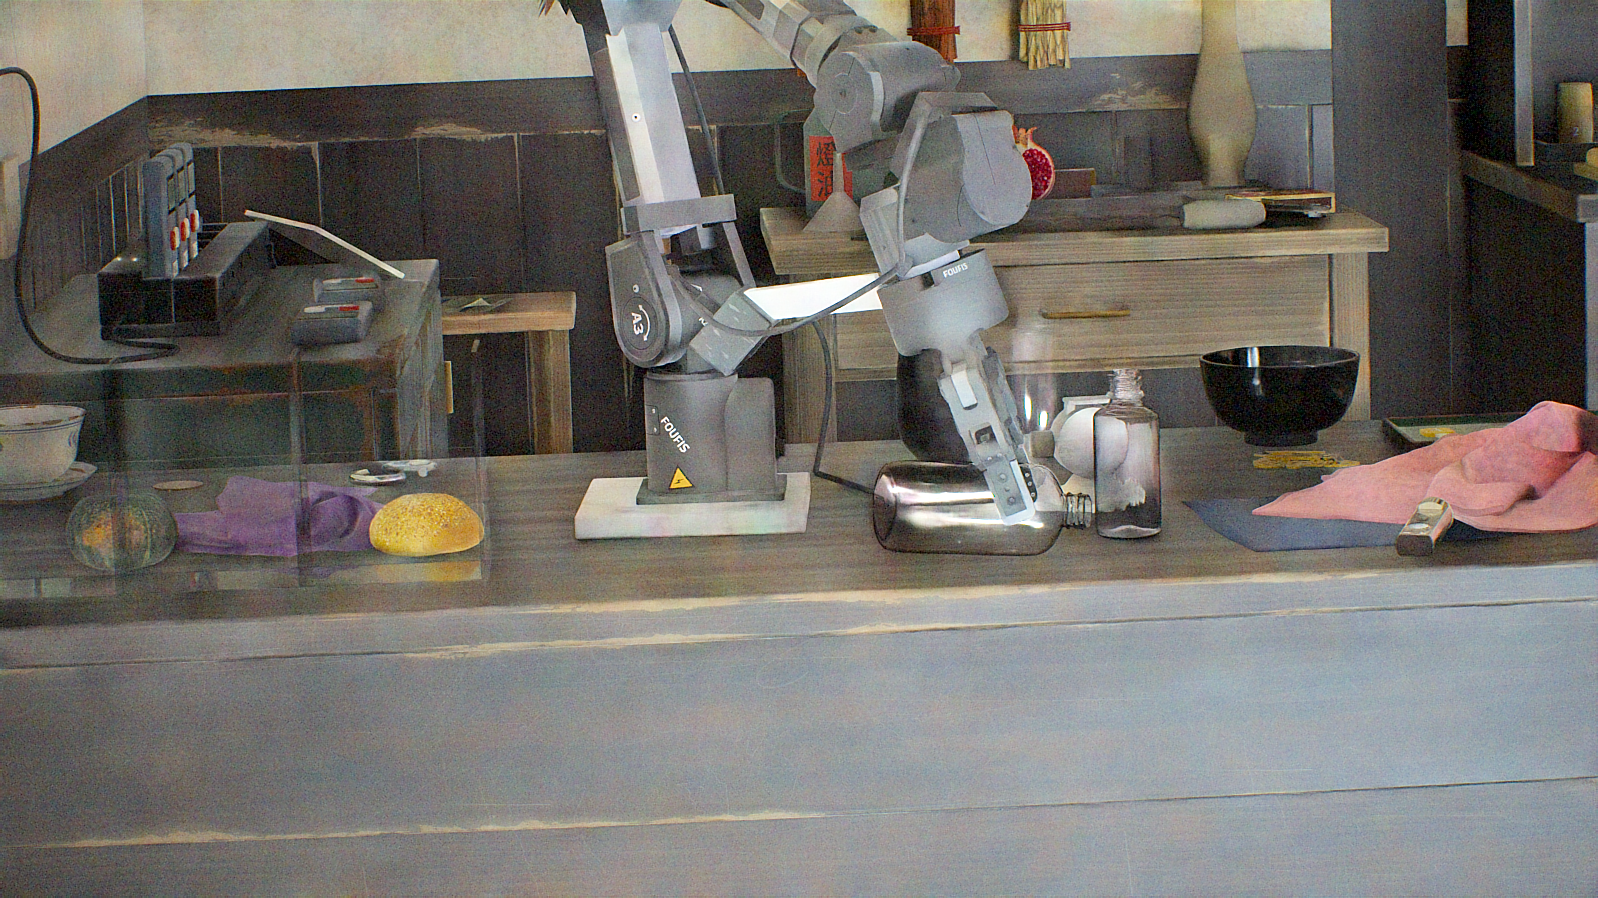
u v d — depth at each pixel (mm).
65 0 3997
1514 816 2486
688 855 2469
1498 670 2467
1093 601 2429
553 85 4659
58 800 2446
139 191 4547
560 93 4660
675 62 4660
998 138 2440
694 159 4679
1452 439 2704
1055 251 4208
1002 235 4271
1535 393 4394
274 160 4661
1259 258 4236
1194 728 2466
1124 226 4279
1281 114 4696
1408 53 4687
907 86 2475
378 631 2415
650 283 2643
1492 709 2471
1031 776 2467
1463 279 4736
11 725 2437
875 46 2484
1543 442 2643
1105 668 2457
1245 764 2471
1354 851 2485
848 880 2476
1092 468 2686
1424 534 2458
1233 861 2483
